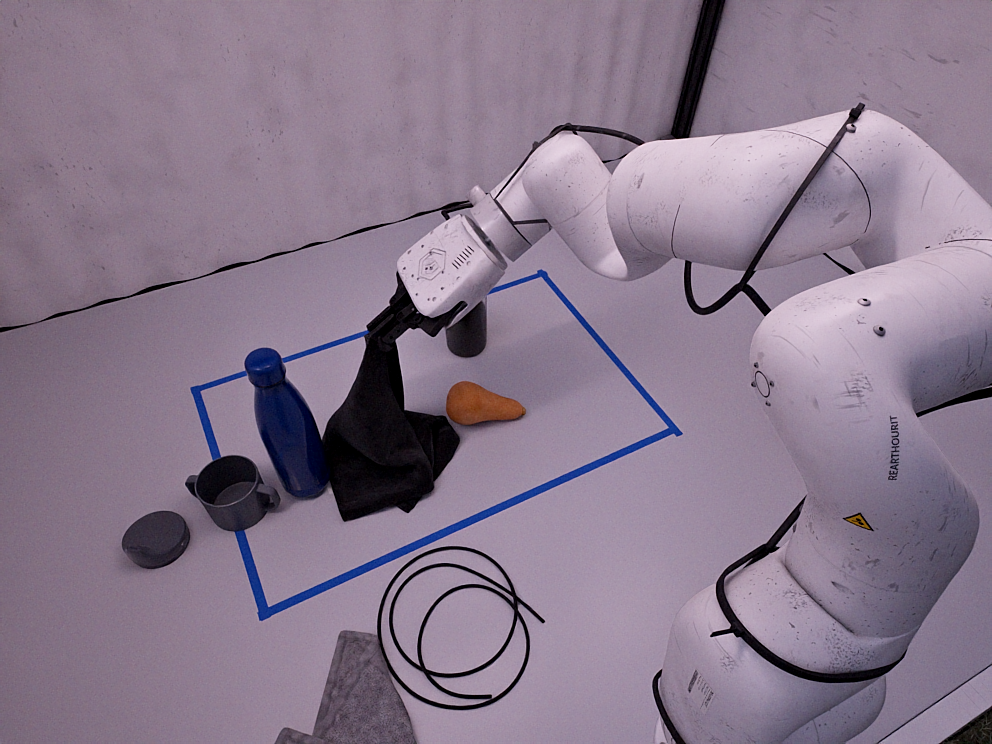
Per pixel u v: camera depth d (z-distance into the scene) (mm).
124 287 1167
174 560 863
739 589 423
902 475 316
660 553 883
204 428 1000
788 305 352
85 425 1000
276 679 773
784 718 390
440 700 761
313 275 1227
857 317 330
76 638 800
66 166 994
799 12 1173
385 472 938
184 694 762
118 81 946
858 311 332
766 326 352
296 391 796
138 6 904
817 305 340
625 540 894
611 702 763
